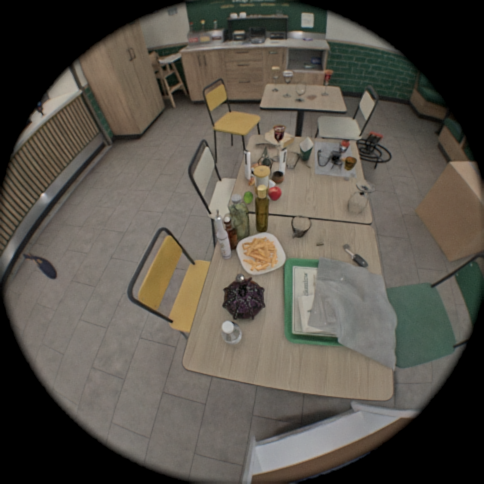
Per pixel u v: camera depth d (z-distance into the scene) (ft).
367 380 2.186
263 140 4.920
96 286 5.843
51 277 5.830
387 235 6.071
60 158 7.759
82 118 8.382
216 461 3.504
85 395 4.241
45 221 7.586
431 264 5.425
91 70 7.490
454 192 4.889
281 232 3.411
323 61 9.419
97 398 4.215
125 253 6.415
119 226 7.061
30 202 6.835
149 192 7.899
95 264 6.270
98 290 5.767
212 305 2.830
